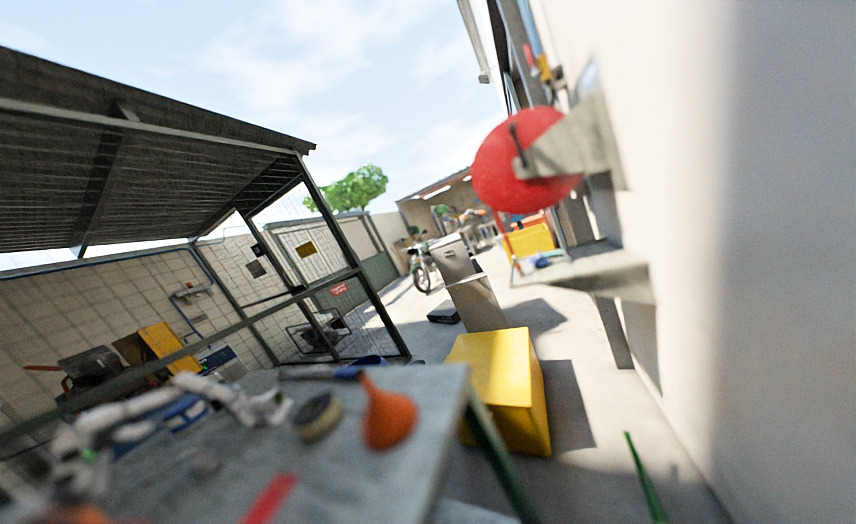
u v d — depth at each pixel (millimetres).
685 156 344
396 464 367
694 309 467
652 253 561
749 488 504
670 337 634
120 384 793
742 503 562
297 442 499
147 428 462
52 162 1246
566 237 2306
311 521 331
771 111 218
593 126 590
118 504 519
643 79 375
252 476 453
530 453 1009
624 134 493
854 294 205
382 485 343
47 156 1188
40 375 1882
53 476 389
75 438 408
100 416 432
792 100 200
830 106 179
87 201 1551
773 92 211
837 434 266
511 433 999
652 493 662
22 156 1134
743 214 284
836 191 193
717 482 671
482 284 1702
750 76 225
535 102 960
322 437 486
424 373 570
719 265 355
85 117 911
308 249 2180
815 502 334
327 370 729
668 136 365
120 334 2276
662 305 611
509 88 1889
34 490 978
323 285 1606
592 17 456
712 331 433
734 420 467
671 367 706
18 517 238
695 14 256
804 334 263
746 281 316
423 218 9507
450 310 2652
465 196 9879
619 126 502
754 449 435
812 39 176
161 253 2651
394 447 397
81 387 1250
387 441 396
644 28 335
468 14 4129
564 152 633
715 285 380
